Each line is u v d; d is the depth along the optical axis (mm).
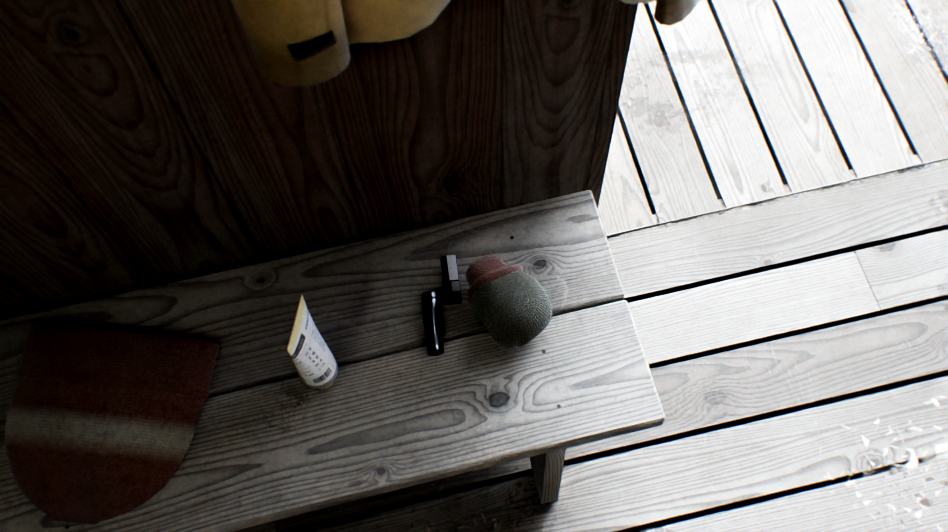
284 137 1026
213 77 915
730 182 1735
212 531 1070
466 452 1097
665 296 1646
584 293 1175
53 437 1090
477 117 1087
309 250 1271
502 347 1148
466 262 1196
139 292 1190
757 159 1753
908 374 1579
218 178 1076
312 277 1193
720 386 1577
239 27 859
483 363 1140
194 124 978
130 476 1071
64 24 808
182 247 1186
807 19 1879
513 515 1499
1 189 993
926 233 1703
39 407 1104
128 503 1063
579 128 1162
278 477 1090
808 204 1712
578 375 1131
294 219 1188
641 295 1652
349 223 1230
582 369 1134
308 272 1196
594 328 1156
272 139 1024
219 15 840
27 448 1089
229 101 950
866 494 1501
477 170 1194
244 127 993
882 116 1784
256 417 1120
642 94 1818
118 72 876
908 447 1530
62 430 1092
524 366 1138
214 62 893
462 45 963
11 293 1190
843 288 1644
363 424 1113
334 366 1090
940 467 1516
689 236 1692
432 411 1118
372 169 1134
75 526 1074
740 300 1639
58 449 1087
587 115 1140
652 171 1748
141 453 1081
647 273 1664
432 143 1104
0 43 817
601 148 1211
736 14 1889
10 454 1093
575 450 1539
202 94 938
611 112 1138
